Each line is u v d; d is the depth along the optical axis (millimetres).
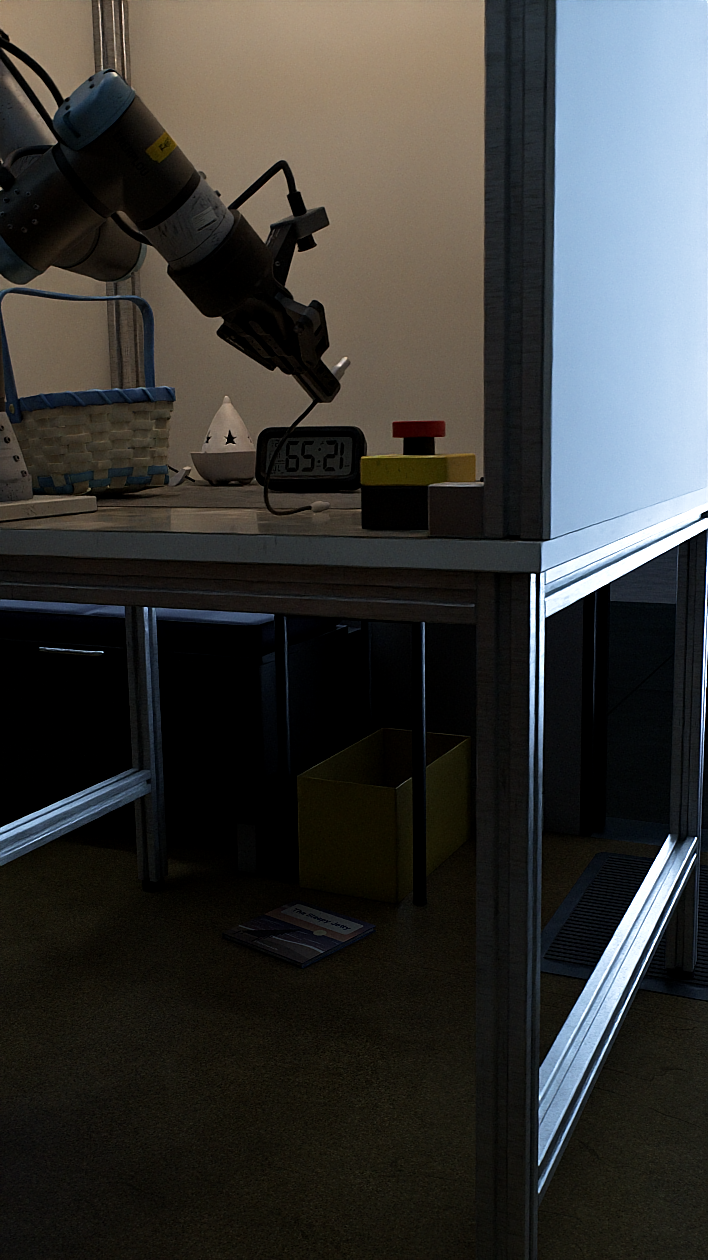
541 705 831
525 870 822
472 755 2341
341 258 1742
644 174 972
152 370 1422
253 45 1745
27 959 1771
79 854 2213
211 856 2191
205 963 1747
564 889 2004
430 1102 1375
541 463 761
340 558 831
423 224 1682
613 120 862
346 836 1974
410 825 1985
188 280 917
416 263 1695
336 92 1703
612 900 1937
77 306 1811
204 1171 1254
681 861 1521
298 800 2004
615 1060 1459
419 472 856
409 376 1727
